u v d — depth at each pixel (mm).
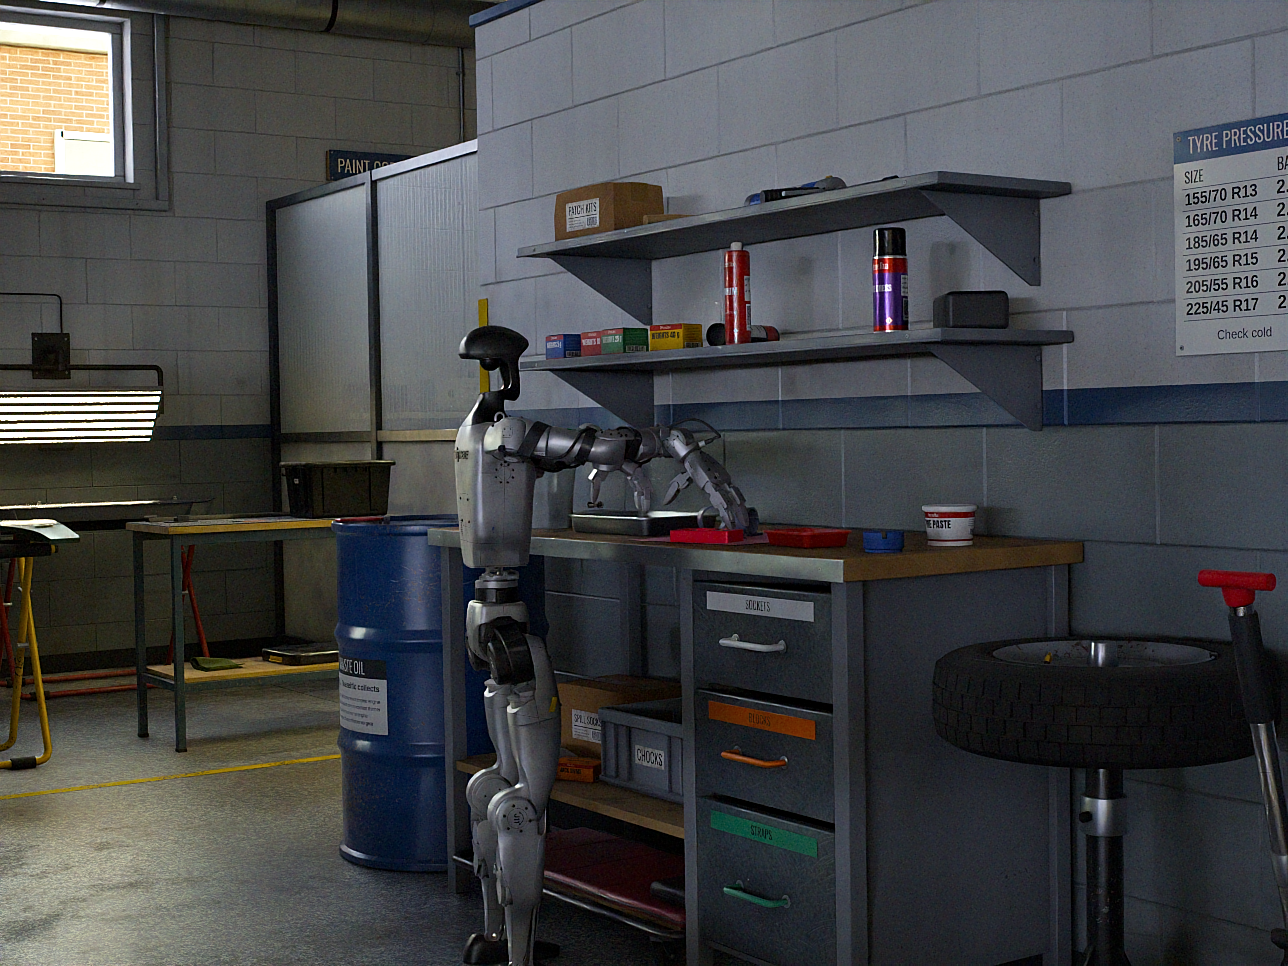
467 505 3615
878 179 3898
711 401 4427
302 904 4296
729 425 4369
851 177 3971
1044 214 3505
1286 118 3035
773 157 4196
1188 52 3209
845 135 3983
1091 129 3399
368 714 4644
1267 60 3070
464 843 4379
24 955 3901
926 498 3805
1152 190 3286
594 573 4893
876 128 3898
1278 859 2074
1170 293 3259
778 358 4004
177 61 8947
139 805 5488
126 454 8831
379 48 9557
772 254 4211
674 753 3813
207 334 9052
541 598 4798
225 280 9101
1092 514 3428
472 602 3684
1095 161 3394
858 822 3158
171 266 8944
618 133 4734
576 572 4968
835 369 4036
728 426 4373
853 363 3985
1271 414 3088
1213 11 3159
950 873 3306
